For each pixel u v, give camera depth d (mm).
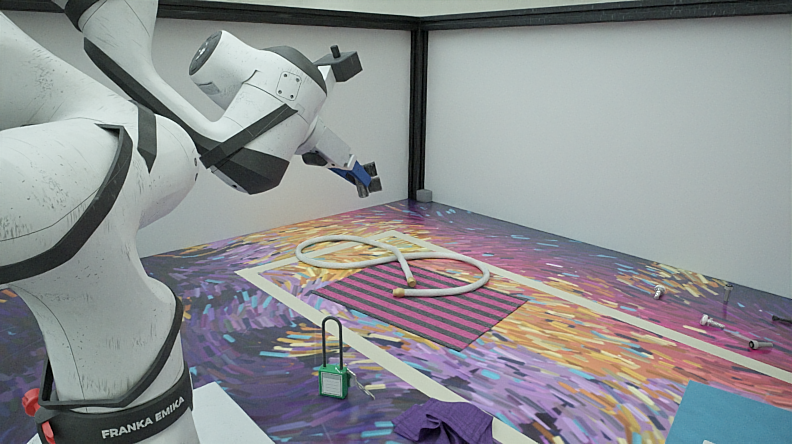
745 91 1051
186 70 1228
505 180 1531
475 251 1312
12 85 430
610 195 1302
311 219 1559
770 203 1056
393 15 1537
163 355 480
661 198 1212
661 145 1190
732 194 1103
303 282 1125
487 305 1020
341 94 1528
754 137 1055
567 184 1385
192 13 1170
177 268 1196
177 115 599
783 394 757
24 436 665
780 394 757
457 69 1586
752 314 994
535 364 828
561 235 1427
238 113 618
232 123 615
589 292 1084
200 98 1264
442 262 1240
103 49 568
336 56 823
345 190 1618
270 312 992
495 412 715
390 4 1888
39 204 345
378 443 656
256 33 1319
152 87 587
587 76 1288
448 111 1644
